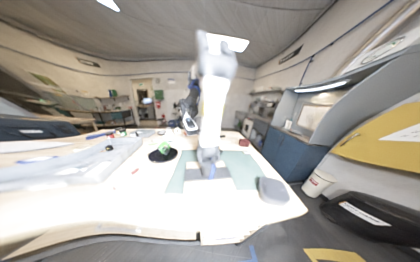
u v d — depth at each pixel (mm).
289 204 283
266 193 294
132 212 229
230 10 1245
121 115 3171
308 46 1362
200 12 1296
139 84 5482
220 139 792
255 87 3368
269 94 2574
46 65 2789
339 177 998
